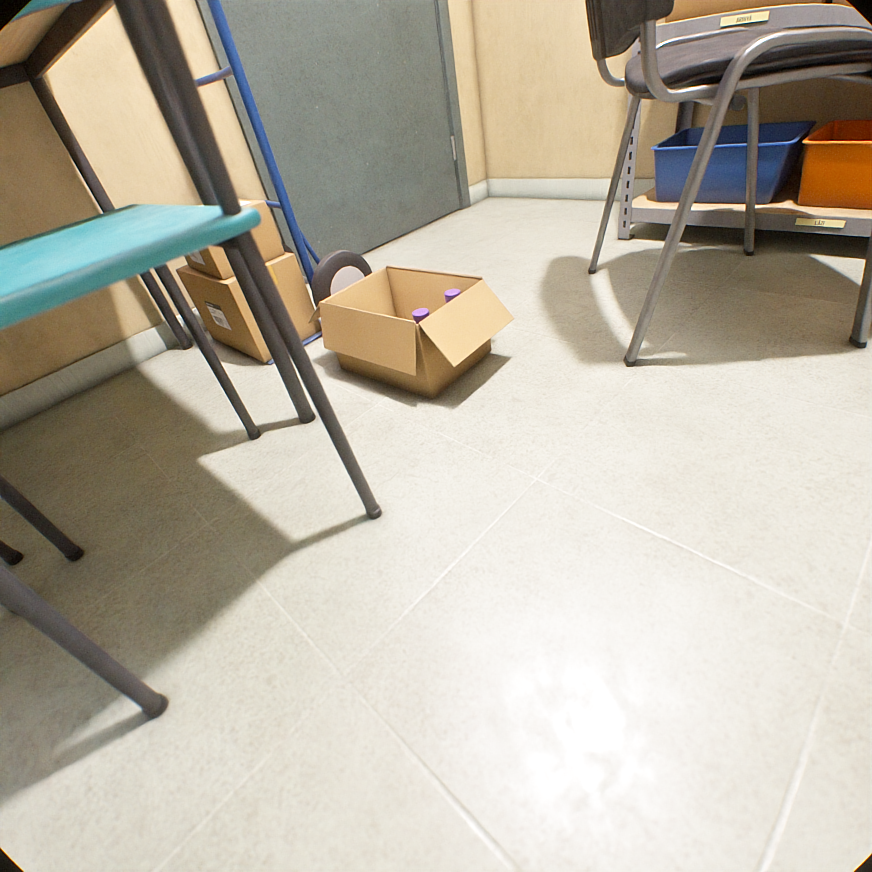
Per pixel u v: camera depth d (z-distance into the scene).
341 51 1.463
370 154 1.667
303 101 1.435
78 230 0.555
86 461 0.991
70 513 0.859
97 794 0.476
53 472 0.981
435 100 1.784
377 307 1.135
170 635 0.615
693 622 0.511
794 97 1.288
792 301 0.996
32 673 0.604
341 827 0.422
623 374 0.895
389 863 0.396
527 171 1.981
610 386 0.873
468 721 0.473
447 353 0.844
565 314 1.128
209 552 0.721
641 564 0.577
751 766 0.404
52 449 1.058
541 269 1.376
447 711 0.484
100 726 0.533
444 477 0.761
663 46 0.954
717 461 0.685
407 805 0.427
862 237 1.181
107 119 1.117
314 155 1.521
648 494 0.660
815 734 0.413
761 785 0.393
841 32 0.556
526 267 1.409
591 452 0.746
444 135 1.875
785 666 0.460
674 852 0.370
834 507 0.590
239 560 0.697
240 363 1.236
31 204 1.073
